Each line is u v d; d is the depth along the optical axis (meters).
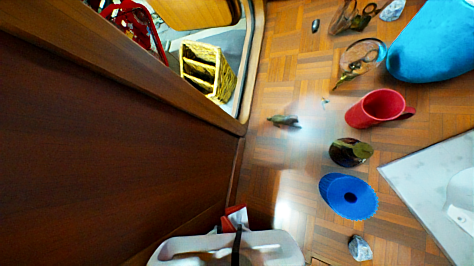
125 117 0.139
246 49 0.555
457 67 0.242
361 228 0.325
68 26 0.089
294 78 0.462
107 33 0.109
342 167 0.363
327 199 0.306
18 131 0.083
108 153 0.129
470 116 0.280
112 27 0.111
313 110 0.419
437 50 0.235
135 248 0.166
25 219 0.089
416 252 0.281
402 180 0.298
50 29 0.083
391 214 0.307
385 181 0.322
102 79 0.118
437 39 0.226
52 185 0.099
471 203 0.230
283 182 0.420
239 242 0.151
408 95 0.330
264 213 0.428
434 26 0.222
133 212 0.158
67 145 0.103
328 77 0.417
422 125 0.310
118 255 0.148
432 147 0.288
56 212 0.102
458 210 0.251
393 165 0.309
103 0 1.807
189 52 0.754
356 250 0.300
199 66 0.714
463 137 0.270
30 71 0.084
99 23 0.103
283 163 0.430
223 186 0.392
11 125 0.080
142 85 0.140
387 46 0.365
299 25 0.488
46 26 0.081
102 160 0.125
